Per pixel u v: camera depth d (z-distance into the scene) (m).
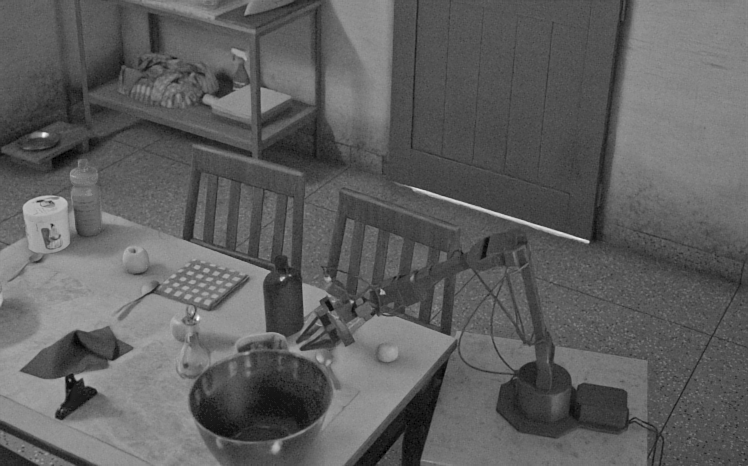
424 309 2.952
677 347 3.894
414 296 2.448
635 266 4.368
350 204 2.995
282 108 4.862
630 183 4.368
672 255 4.382
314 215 4.610
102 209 4.577
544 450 2.407
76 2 4.822
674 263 4.391
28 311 2.643
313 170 4.981
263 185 3.141
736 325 4.037
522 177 4.561
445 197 4.808
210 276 2.801
